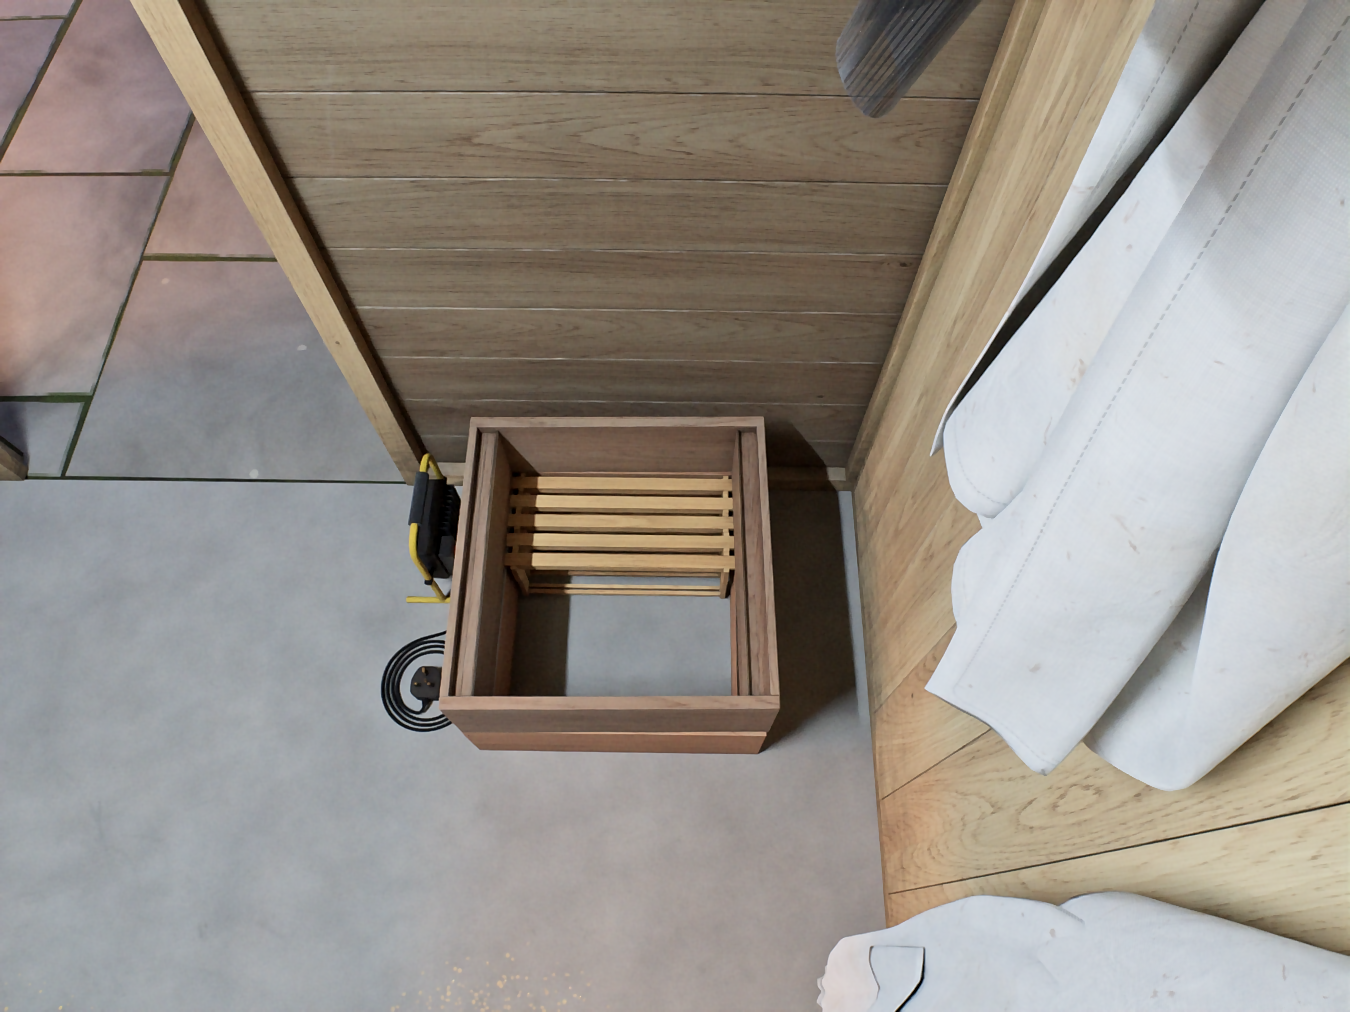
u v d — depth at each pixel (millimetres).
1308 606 286
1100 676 419
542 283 1183
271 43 859
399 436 1495
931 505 1073
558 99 919
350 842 1382
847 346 1299
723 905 1346
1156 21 308
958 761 955
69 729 1455
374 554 1599
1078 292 379
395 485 1661
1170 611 371
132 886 1349
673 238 1103
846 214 1062
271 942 1317
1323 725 411
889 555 1283
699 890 1355
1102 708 437
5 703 1473
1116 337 320
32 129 2082
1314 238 243
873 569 1386
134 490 1653
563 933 1327
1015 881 787
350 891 1350
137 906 1337
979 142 926
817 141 964
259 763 1434
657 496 1582
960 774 947
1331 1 232
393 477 1669
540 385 1402
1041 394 408
